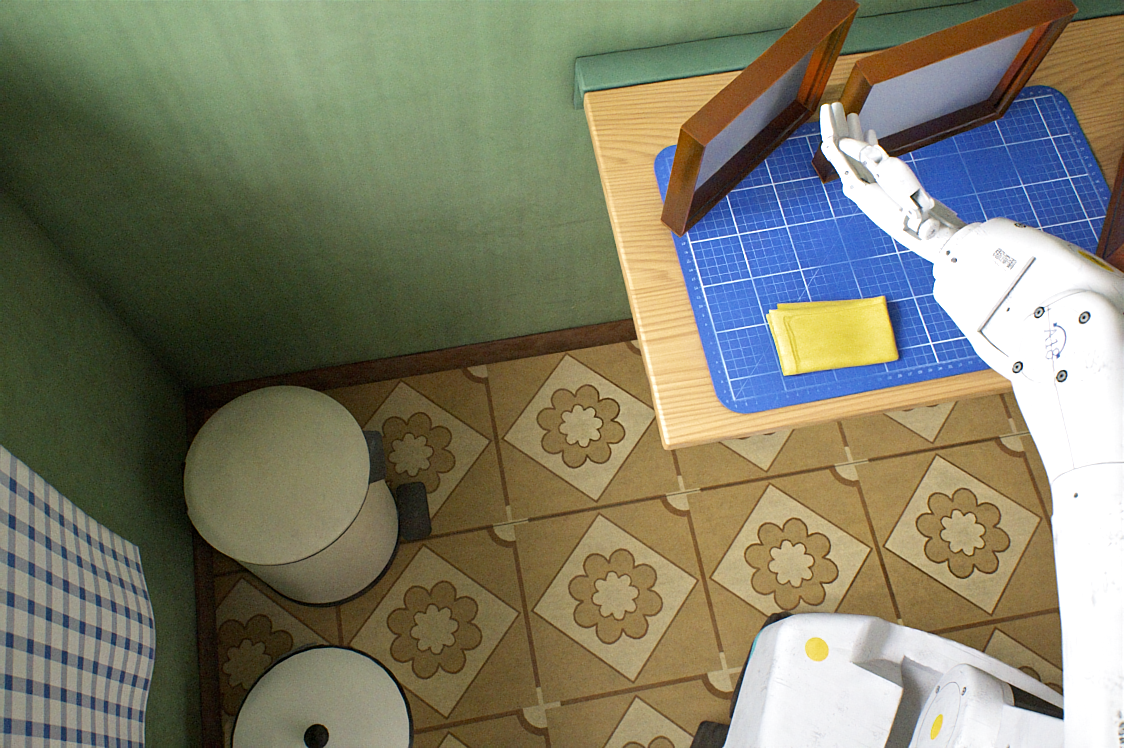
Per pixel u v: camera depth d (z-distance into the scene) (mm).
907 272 1004
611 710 1608
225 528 1327
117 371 1393
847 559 1705
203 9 941
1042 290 726
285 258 1372
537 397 1803
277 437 1361
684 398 952
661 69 1092
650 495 1740
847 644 1283
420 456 1759
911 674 1346
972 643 1658
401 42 1028
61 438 1172
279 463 1346
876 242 1016
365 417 1784
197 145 1119
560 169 1294
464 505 1728
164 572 1451
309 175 1208
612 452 1768
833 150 855
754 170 1045
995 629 1667
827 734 1242
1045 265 728
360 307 1543
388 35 1015
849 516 1733
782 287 995
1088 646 588
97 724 938
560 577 1685
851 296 993
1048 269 725
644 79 1087
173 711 1396
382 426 1778
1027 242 744
